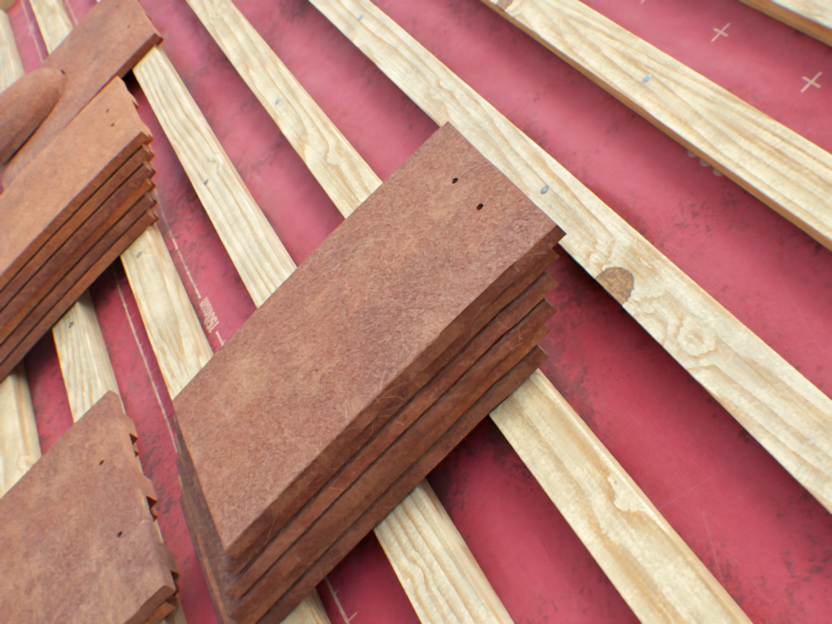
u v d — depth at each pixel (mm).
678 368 713
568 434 695
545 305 717
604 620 649
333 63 1196
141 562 861
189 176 1207
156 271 1143
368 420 713
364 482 733
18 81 1557
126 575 863
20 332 1215
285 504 721
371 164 1055
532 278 710
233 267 1110
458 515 760
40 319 1216
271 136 1198
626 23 922
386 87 1104
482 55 1035
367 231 806
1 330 1209
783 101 768
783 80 777
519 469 749
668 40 875
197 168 1205
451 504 768
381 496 749
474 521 750
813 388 606
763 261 714
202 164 1203
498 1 1003
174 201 1267
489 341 719
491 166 761
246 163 1201
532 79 964
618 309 766
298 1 1355
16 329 1214
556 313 797
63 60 1618
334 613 785
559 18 931
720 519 635
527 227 706
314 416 732
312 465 714
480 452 776
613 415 727
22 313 1208
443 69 1002
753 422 618
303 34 1296
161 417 1055
